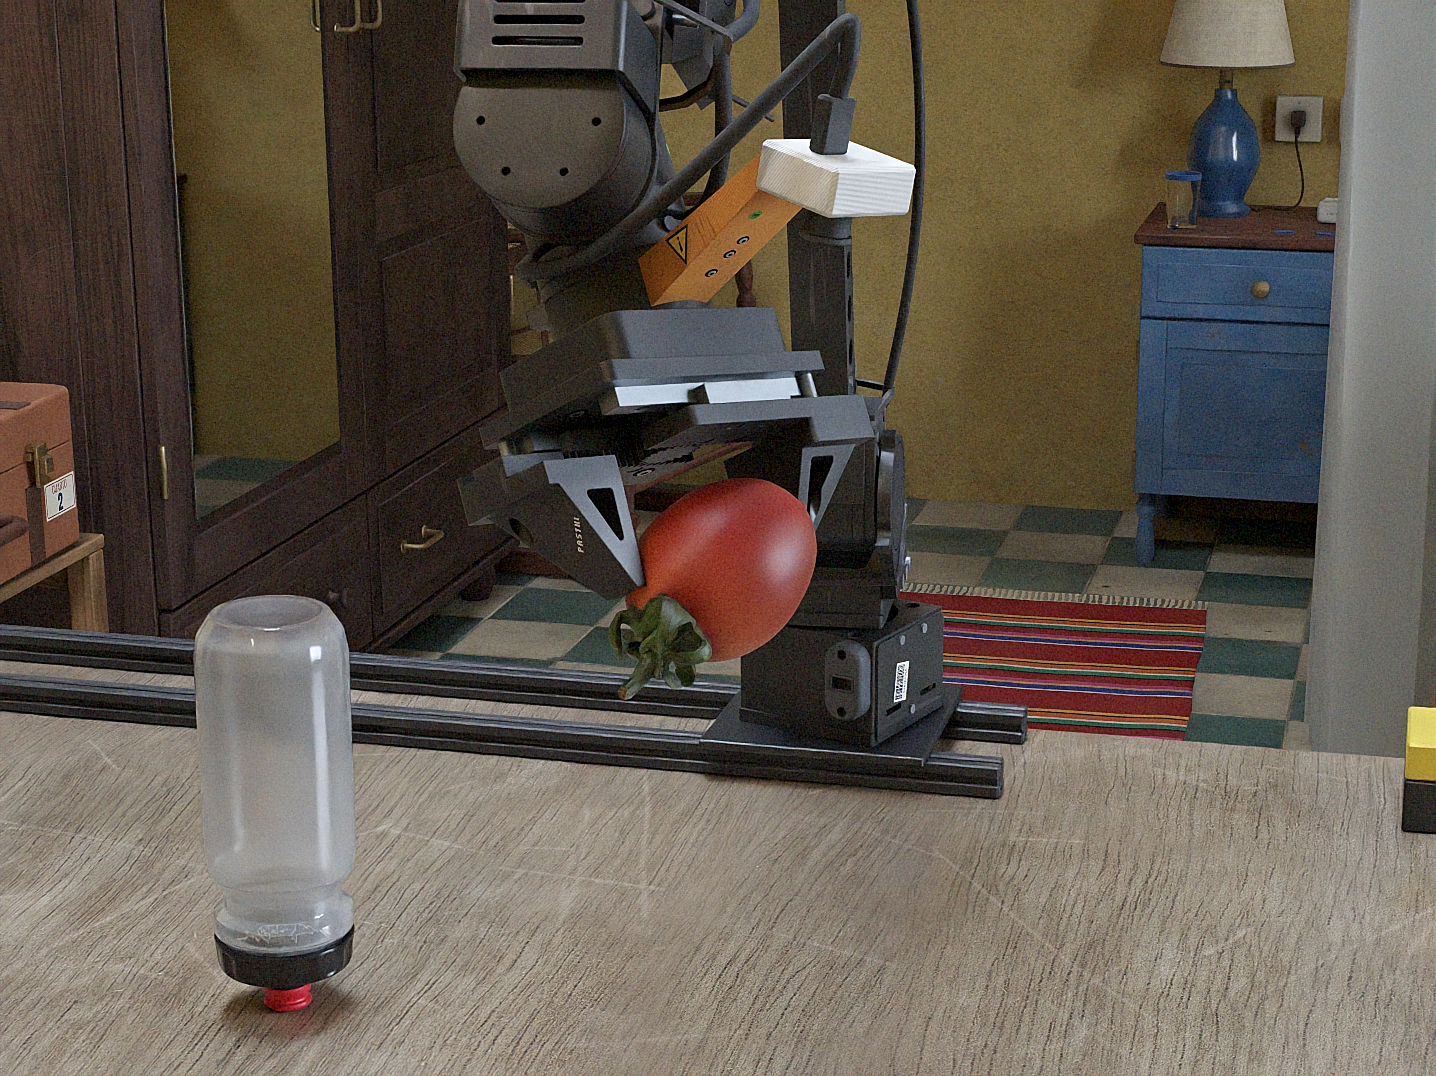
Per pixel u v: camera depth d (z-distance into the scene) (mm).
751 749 1560
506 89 827
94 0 3184
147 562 3374
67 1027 1257
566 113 823
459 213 4316
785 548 857
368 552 4030
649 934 1357
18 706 1703
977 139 5108
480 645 4408
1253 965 1314
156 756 1622
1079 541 5007
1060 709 4056
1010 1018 1258
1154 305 4693
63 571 3226
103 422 3337
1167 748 1621
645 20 867
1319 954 1325
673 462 905
